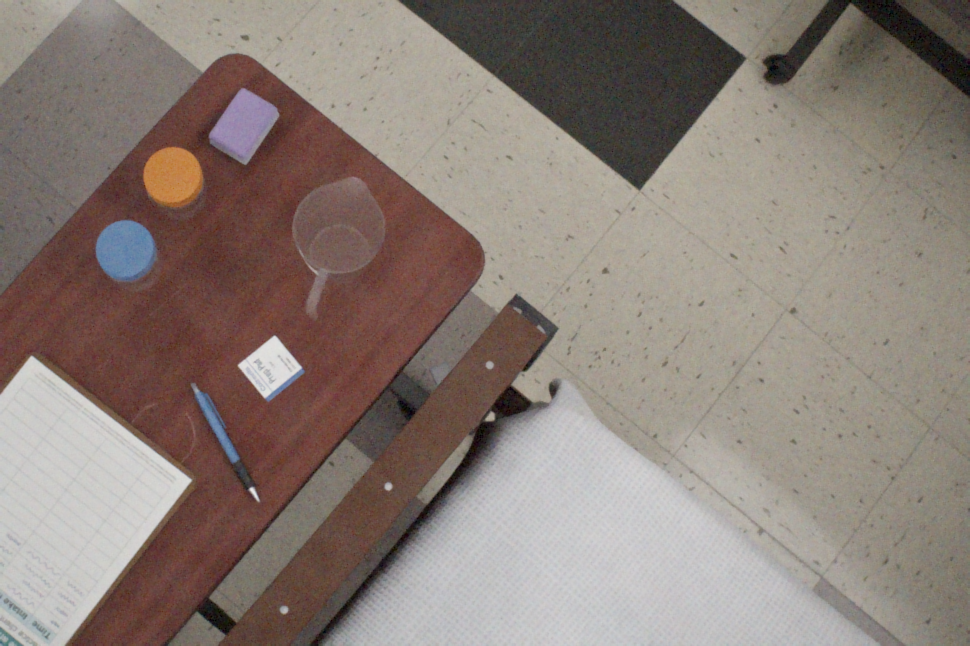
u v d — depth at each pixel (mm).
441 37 2479
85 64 2460
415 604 1578
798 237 2404
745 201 2418
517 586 1583
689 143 2441
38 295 1590
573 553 1588
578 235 2400
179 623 1509
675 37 2486
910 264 2396
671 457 2314
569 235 2400
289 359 1576
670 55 2478
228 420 1561
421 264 1605
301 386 1571
